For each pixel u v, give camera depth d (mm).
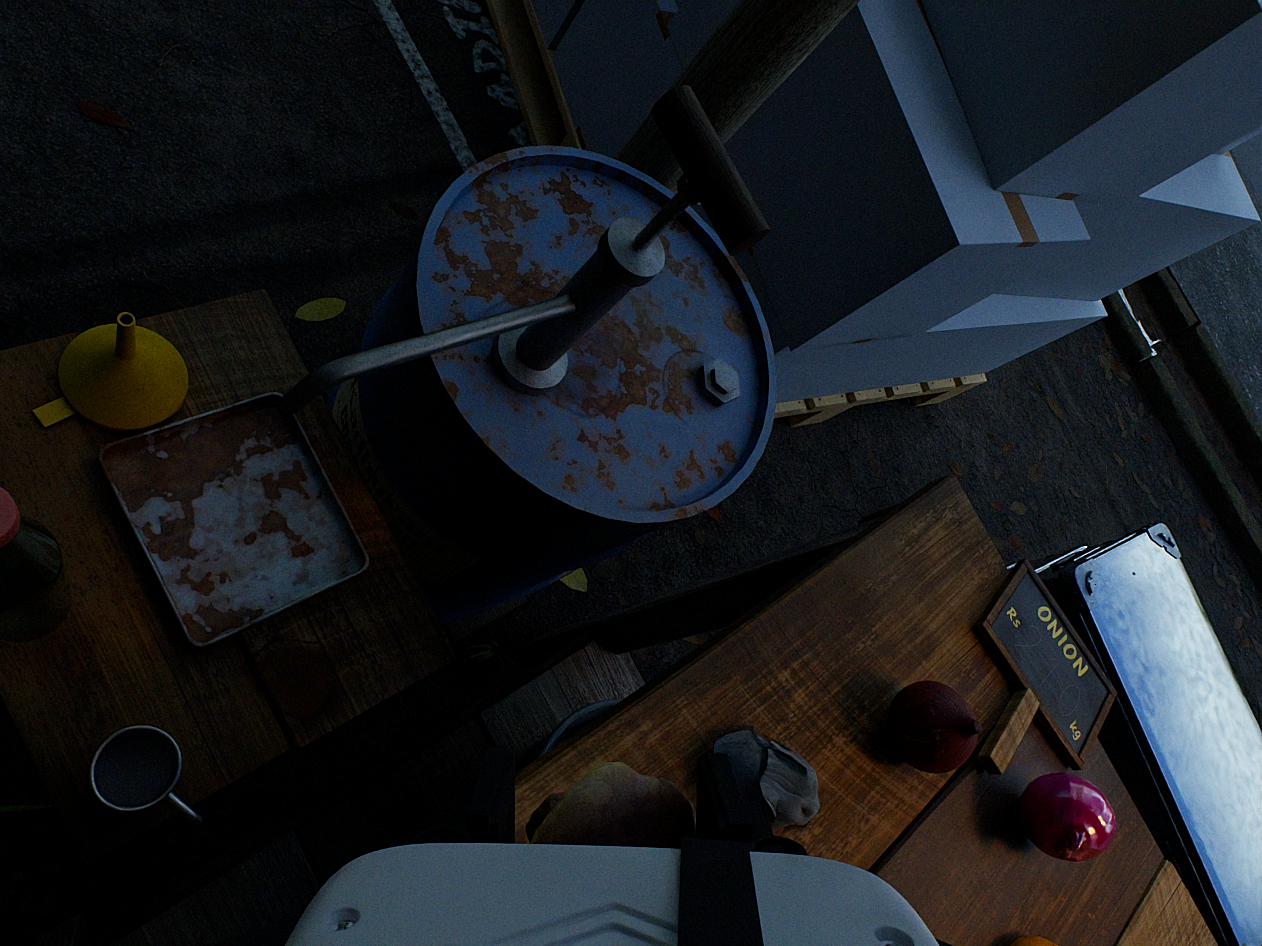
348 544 688
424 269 617
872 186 1085
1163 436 2615
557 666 1123
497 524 690
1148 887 700
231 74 1462
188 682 607
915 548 686
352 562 685
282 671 638
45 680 567
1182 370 2815
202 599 624
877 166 1074
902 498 1951
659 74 1385
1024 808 630
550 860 139
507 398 631
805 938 119
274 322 721
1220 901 1491
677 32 1335
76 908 1016
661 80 1383
